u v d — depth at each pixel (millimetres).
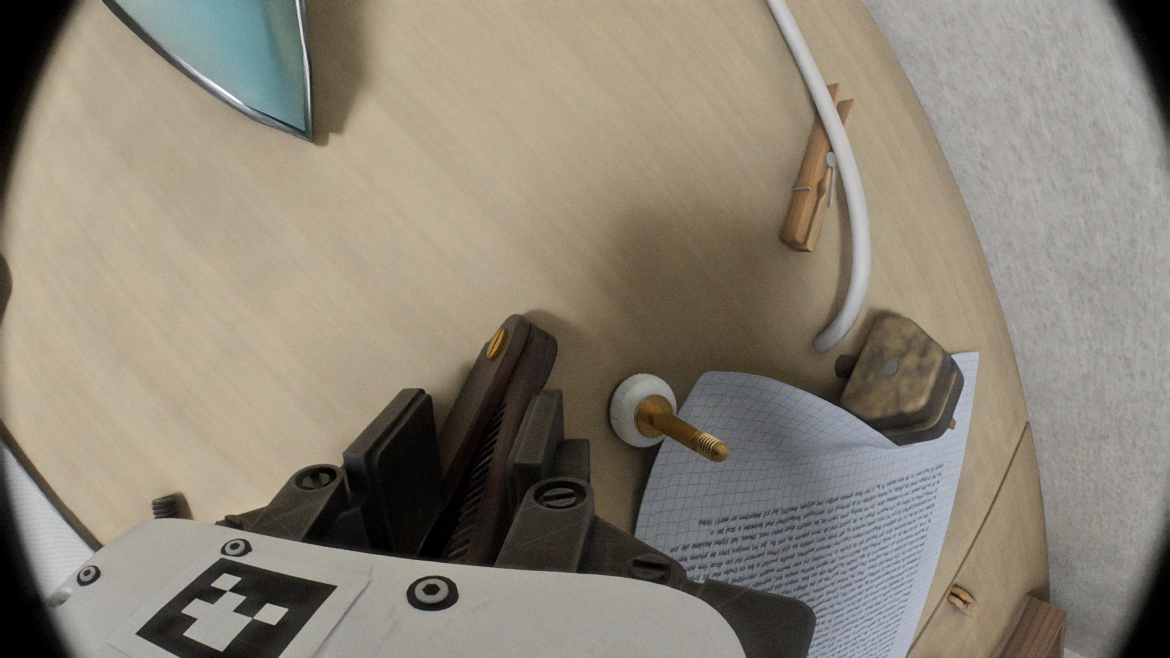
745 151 202
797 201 207
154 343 129
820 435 205
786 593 242
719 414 193
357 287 155
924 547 294
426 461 133
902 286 249
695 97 191
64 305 111
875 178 233
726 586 80
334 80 143
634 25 178
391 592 57
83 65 102
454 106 159
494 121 164
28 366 105
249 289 141
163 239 127
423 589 57
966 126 240
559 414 132
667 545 208
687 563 214
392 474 111
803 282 220
